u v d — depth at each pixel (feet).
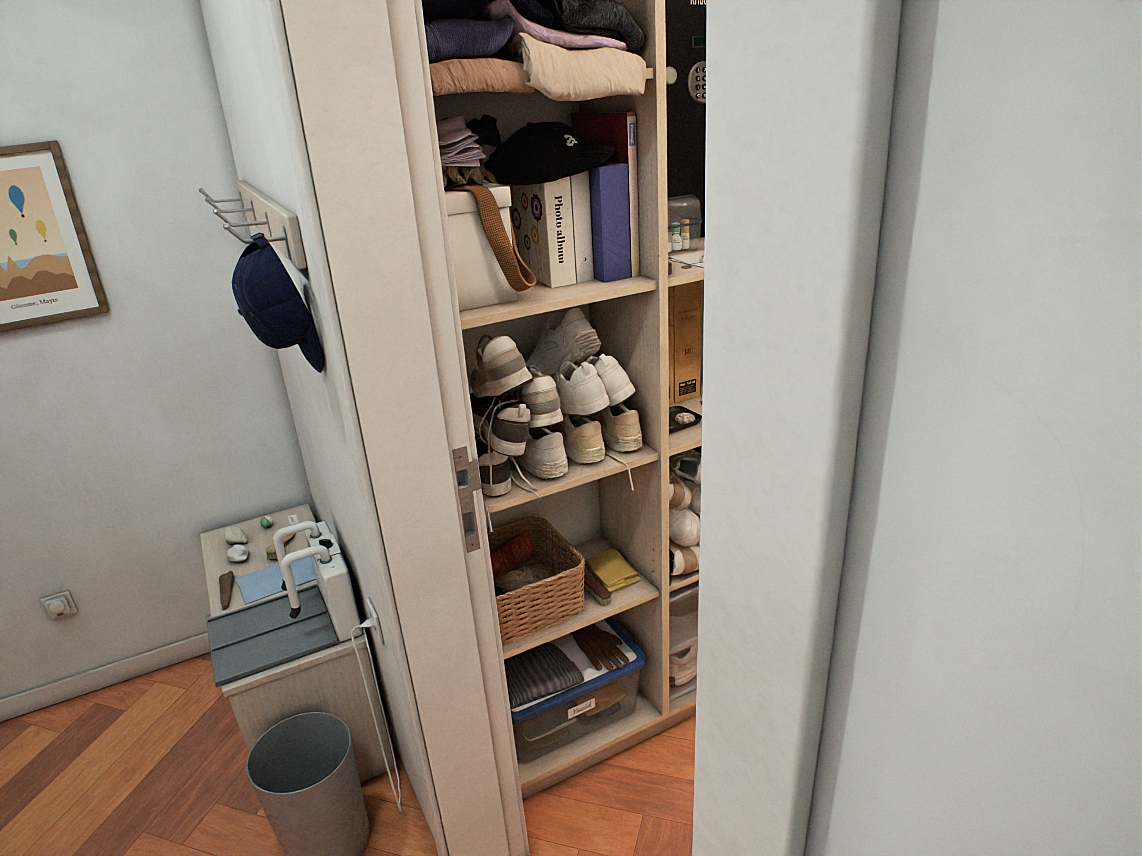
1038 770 0.697
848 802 0.978
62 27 5.803
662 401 5.365
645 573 6.262
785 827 1.051
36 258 6.250
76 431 6.900
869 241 0.702
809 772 1.010
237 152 6.244
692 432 5.841
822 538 0.835
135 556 7.565
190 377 7.227
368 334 3.695
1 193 5.971
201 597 8.059
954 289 0.657
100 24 5.917
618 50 4.242
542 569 6.445
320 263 3.486
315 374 5.069
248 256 4.085
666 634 6.292
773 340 0.822
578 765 6.510
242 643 6.044
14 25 5.650
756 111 0.755
